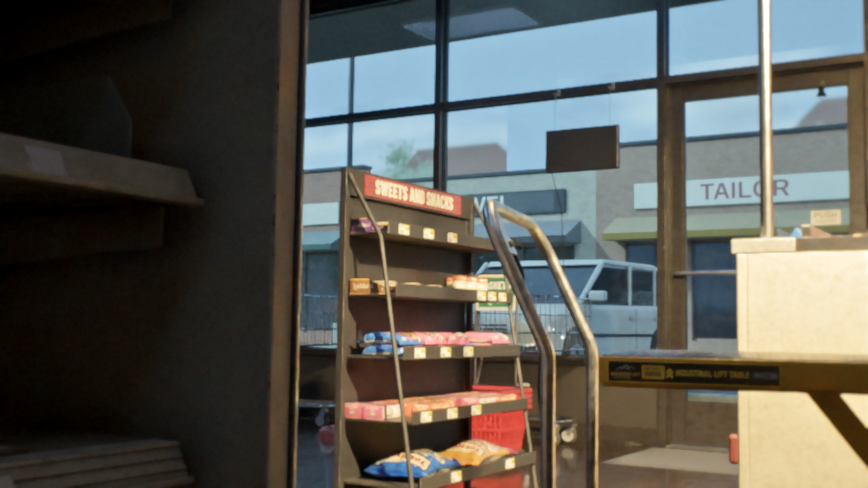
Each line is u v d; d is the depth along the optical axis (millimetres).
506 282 3974
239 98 844
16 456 711
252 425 808
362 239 3442
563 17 7853
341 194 3335
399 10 7743
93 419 905
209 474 827
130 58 919
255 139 831
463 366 4025
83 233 895
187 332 853
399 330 3626
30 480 691
